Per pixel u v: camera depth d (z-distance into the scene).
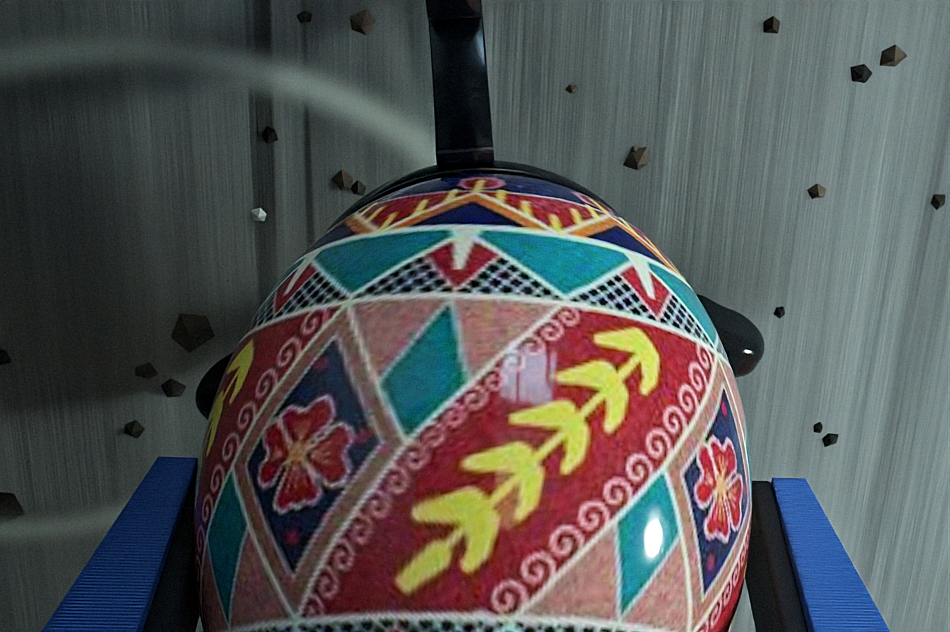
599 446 0.115
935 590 0.203
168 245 0.160
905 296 0.180
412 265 0.119
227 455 0.118
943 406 0.189
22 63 0.149
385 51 0.155
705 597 0.120
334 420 0.113
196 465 0.134
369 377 0.114
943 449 0.192
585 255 0.123
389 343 0.115
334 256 0.123
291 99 0.155
